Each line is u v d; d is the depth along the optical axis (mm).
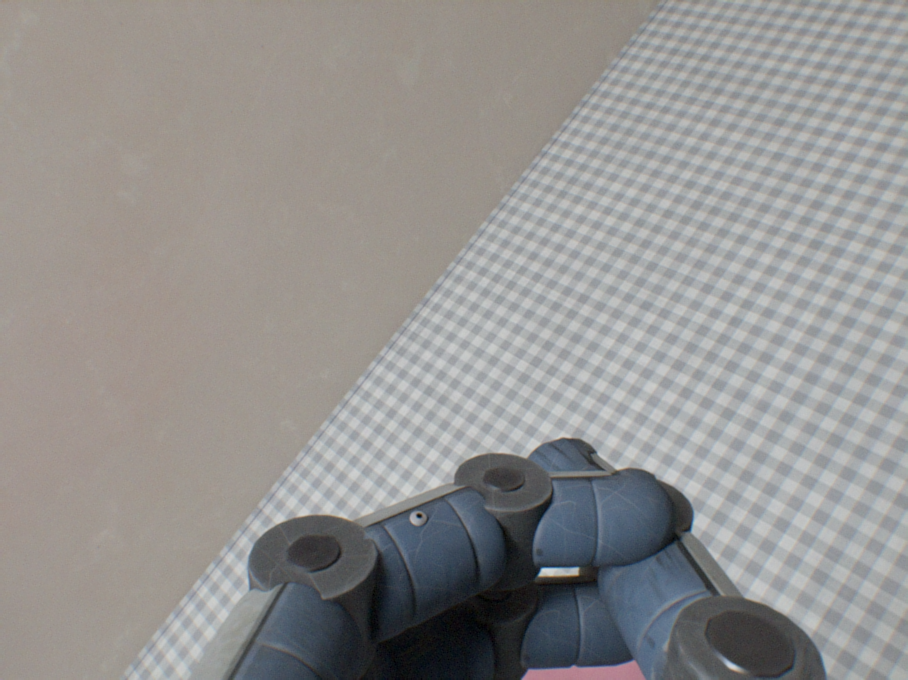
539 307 563
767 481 440
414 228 572
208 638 533
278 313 513
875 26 571
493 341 564
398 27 488
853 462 427
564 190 610
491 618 128
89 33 363
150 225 423
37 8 343
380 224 546
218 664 89
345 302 553
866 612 390
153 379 465
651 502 124
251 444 544
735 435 460
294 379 548
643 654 118
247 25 416
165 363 466
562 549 122
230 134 435
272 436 555
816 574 407
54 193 381
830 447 436
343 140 493
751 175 548
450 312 593
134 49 380
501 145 604
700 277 523
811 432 444
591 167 611
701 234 540
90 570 489
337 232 521
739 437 459
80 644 508
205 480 527
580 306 549
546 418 515
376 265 560
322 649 93
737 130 573
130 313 436
